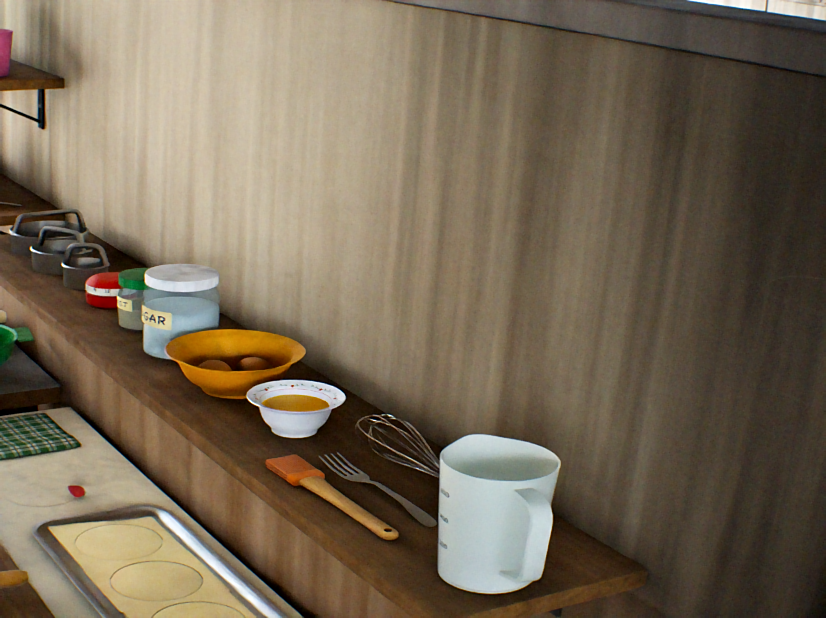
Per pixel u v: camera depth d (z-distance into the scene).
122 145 2.203
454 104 1.422
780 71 1.051
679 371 1.201
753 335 1.120
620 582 1.259
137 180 2.170
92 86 2.281
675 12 1.125
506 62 1.338
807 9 4.531
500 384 1.430
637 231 1.219
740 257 1.119
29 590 1.850
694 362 1.183
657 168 1.185
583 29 1.224
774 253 1.087
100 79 2.246
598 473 1.316
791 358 1.089
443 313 1.498
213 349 1.716
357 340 1.662
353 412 1.626
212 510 2.120
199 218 1.992
